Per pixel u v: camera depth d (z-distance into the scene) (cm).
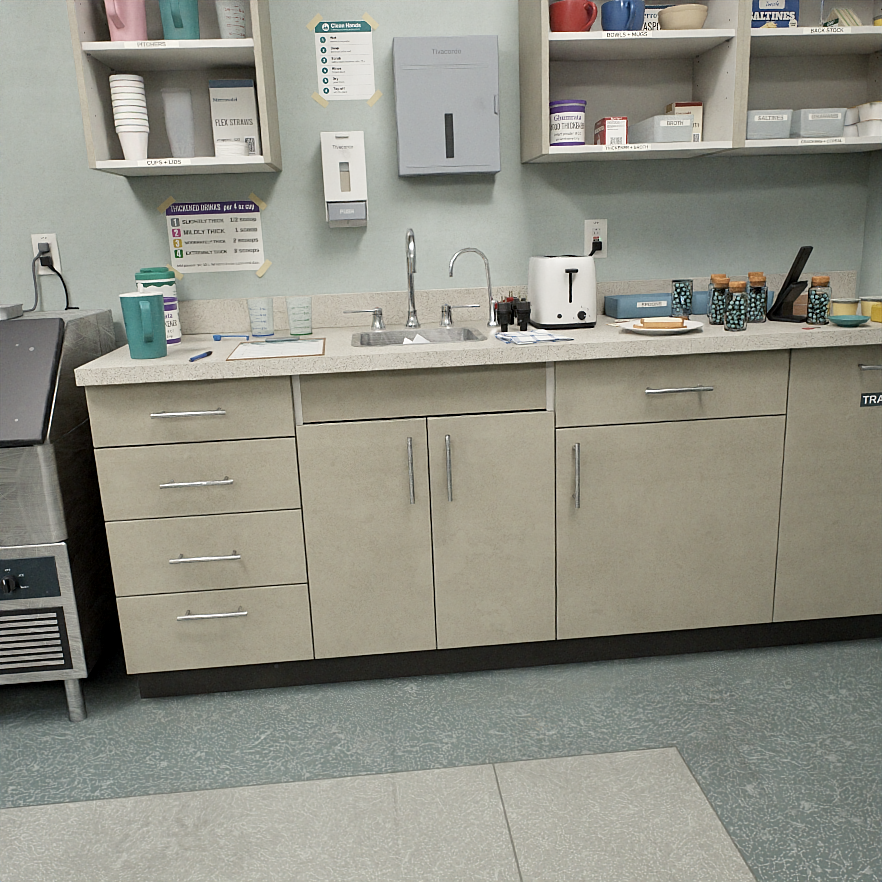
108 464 197.7
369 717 208.5
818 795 174.2
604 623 220.4
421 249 249.1
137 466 198.5
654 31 211.8
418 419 202.1
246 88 223.3
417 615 214.8
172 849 166.0
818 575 222.8
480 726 202.9
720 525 216.5
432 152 233.1
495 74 229.6
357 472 203.9
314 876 157.6
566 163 246.9
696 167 250.7
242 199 240.9
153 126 232.0
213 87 222.2
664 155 236.6
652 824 167.7
